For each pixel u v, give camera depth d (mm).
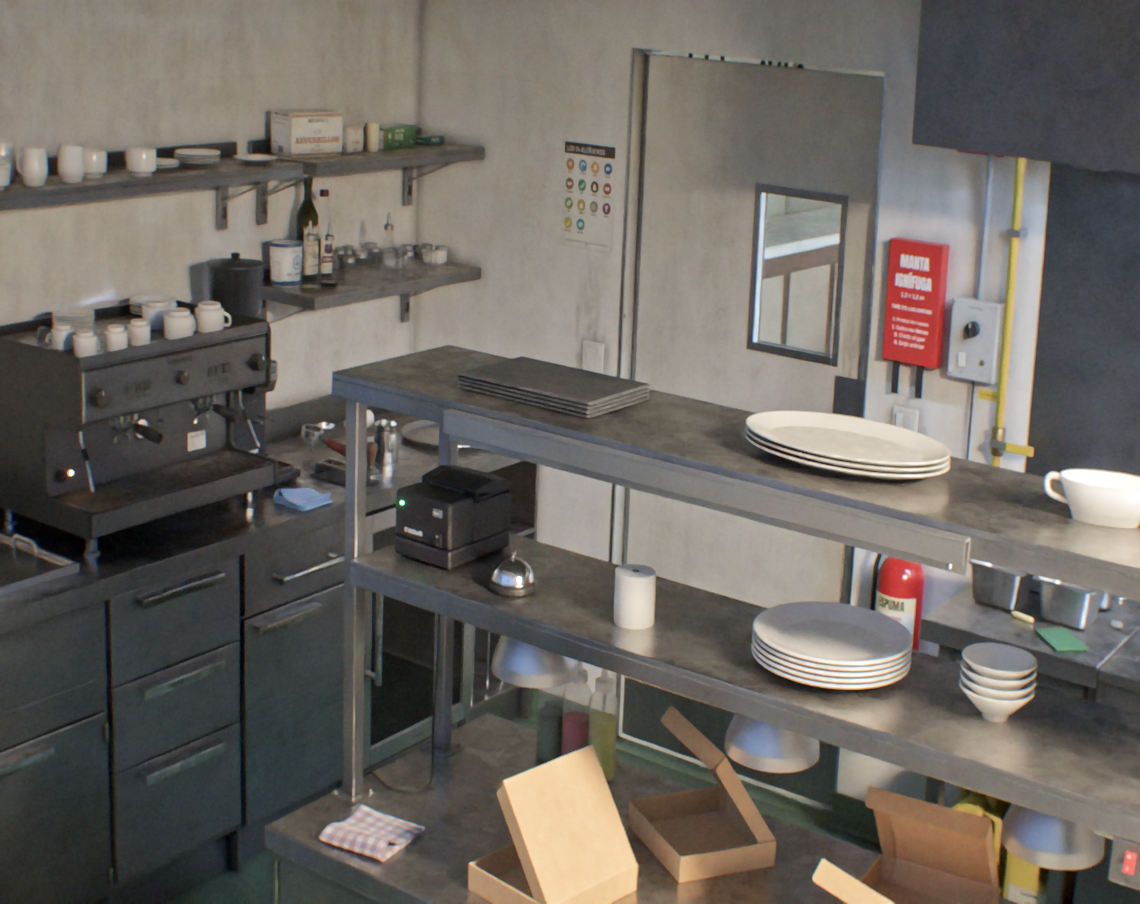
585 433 2914
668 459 2822
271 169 5221
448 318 6279
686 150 5663
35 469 4636
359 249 5853
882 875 3191
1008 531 2519
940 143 4030
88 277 5086
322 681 5283
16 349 4614
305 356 5923
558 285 5972
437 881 3106
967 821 2952
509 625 3068
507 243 6076
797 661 2779
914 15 5076
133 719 4648
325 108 5826
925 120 4044
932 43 4006
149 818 4748
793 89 5405
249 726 5037
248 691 5014
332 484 5380
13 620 4232
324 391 6029
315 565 5100
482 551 3319
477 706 6017
